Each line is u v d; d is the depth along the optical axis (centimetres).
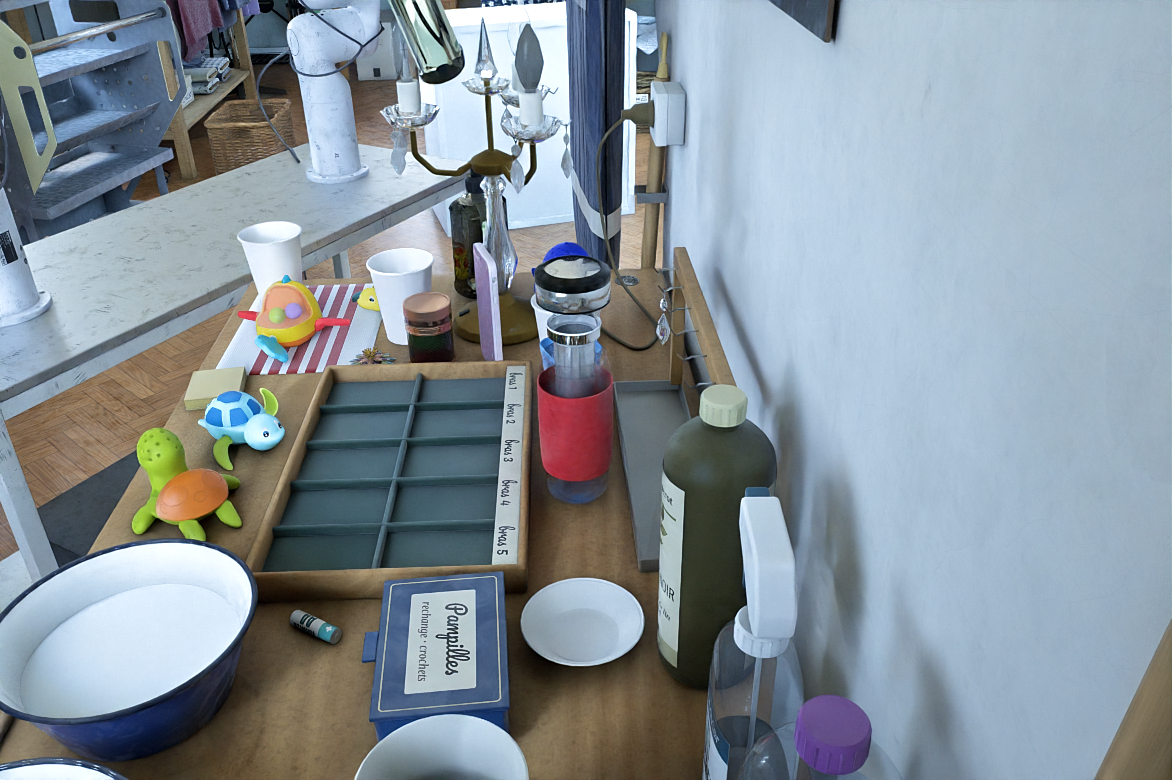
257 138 422.8
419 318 123.2
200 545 84.1
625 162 383.0
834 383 67.0
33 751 75.8
